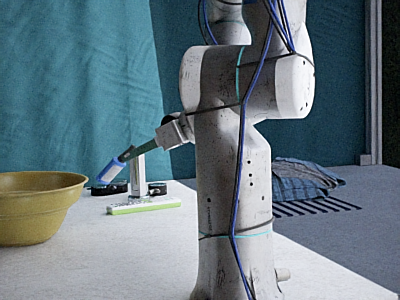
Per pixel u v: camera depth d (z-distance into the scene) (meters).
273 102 1.308
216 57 1.339
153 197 2.362
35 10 2.461
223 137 1.339
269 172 1.380
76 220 2.091
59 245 1.840
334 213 2.077
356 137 2.842
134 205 2.158
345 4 2.767
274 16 1.279
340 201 2.204
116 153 2.591
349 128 2.828
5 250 1.811
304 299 1.411
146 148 1.746
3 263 1.704
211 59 1.340
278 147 2.751
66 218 2.119
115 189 2.426
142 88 2.585
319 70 2.763
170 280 1.547
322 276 1.542
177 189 2.475
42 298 1.463
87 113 2.539
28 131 2.501
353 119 2.830
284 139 2.750
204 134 1.350
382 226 1.923
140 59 2.573
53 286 1.533
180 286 1.508
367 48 2.783
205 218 1.374
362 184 2.461
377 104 2.794
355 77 2.813
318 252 1.712
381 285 1.476
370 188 2.394
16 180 2.032
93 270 1.631
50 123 2.512
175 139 1.690
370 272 1.558
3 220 1.783
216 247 1.366
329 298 1.413
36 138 2.510
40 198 1.764
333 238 1.825
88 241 1.868
